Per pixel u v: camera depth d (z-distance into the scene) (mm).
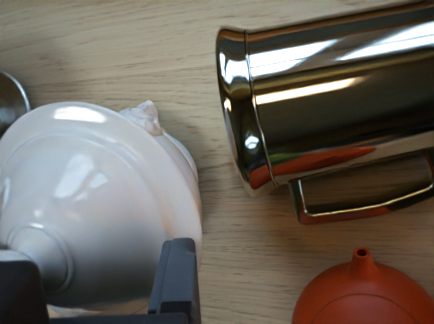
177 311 120
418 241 288
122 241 168
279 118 224
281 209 317
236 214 328
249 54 232
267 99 224
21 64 399
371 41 218
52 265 162
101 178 169
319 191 310
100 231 164
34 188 168
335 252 304
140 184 172
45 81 390
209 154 337
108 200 167
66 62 384
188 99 345
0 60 408
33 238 163
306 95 221
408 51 213
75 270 165
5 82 392
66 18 386
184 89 347
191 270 142
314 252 309
